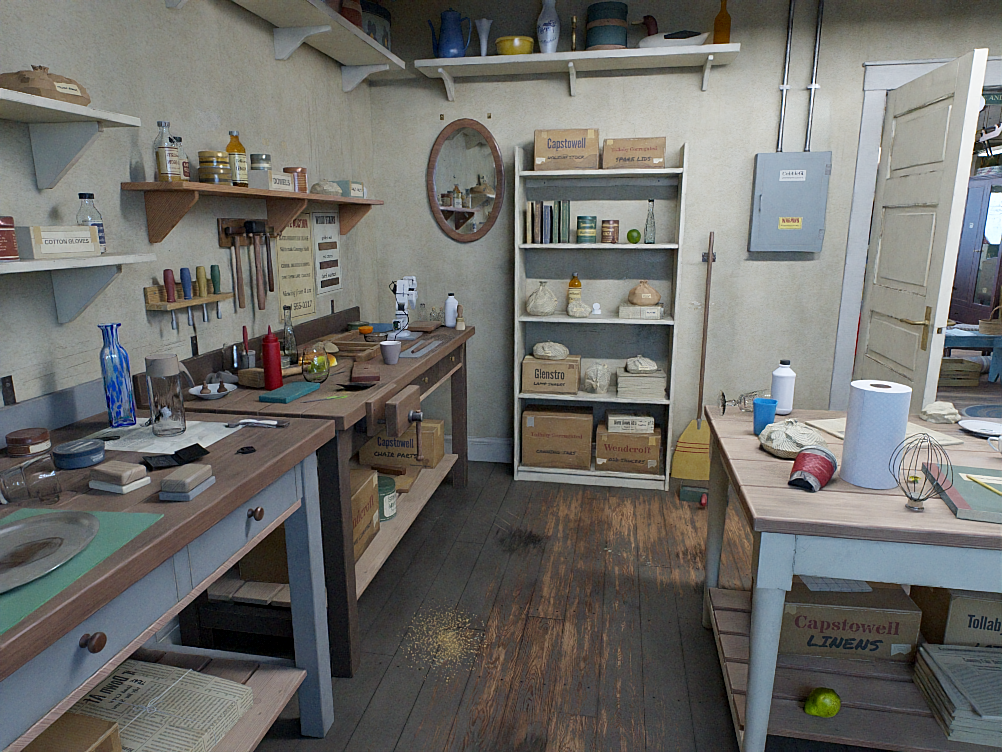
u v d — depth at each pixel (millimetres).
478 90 3540
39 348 1632
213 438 1584
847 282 3388
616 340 3696
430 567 2759
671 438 3476
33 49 1583
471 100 3558
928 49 3117
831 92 3231
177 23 2082
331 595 2030
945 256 2561
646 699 1989
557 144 3279
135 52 1910
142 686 1649
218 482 1316
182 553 1217
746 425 2010
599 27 3136
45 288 1642
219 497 1244
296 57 2832
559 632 2317
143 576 1047
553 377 3547
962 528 1328
